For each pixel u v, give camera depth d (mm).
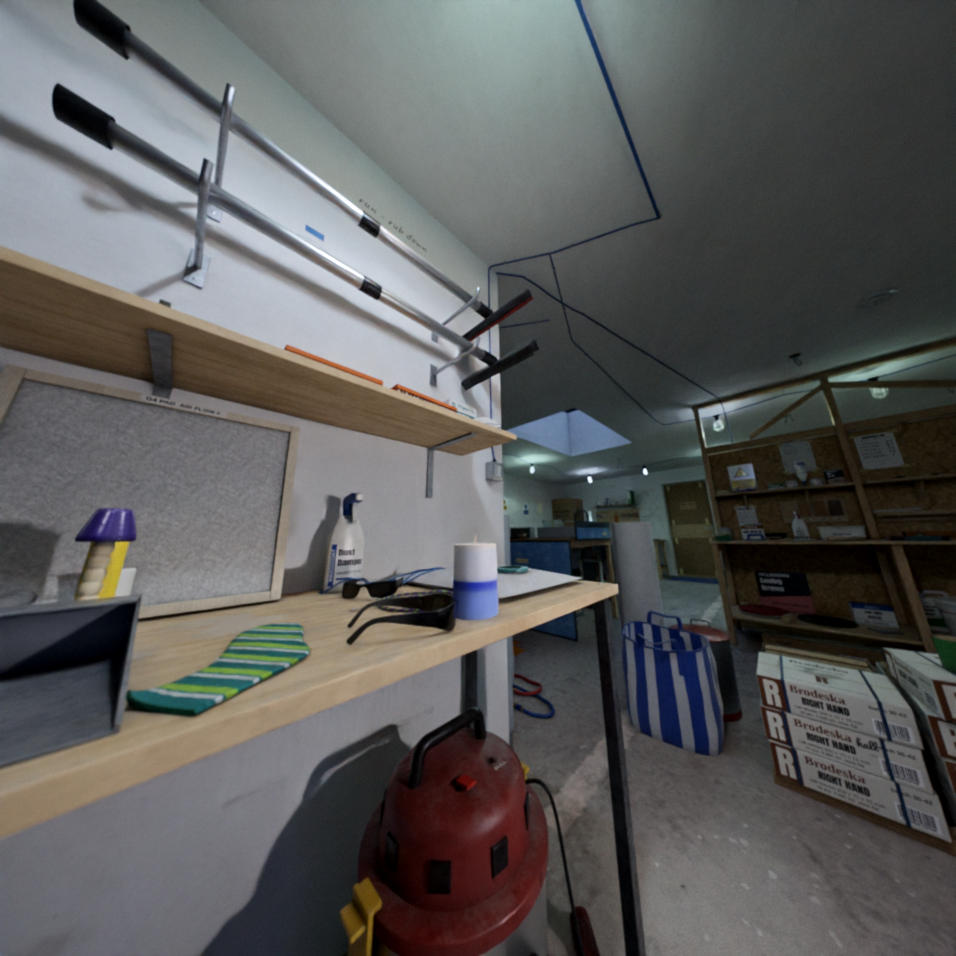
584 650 2374
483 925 406
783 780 1078
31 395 467
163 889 501
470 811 477
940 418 2259
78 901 445
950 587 2115
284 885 606
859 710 980
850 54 890
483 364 1393
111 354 502
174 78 538
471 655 981
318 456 798
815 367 2605
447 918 414
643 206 1294
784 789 1067
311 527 756
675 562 6433
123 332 450
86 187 579
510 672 1329
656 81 936
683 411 3501
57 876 437
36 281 360
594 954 626
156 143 668
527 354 1001
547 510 7831
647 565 1891
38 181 538
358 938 417
